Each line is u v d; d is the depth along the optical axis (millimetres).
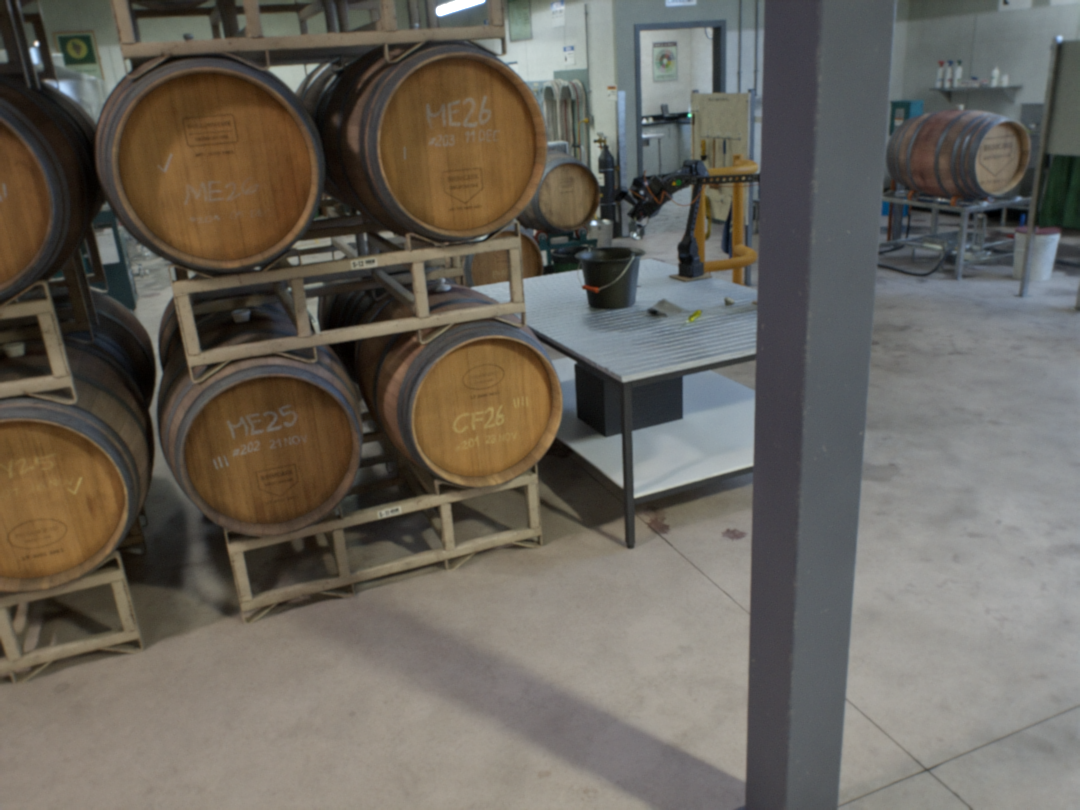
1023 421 4278
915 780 2225
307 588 3120
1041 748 2298
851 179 1474
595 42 9308
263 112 2566
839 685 1862
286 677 2782
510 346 3093
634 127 9242
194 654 2929
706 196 7420
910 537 3332
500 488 3292
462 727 2515
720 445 3689
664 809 2190
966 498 3590
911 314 6122
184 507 3988
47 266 2509
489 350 3068
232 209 2614
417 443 3010
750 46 9459
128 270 7395
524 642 2873
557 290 4422
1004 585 2998
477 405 3115
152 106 2455
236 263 2631
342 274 3826
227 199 2601
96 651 2982
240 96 2530
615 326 3735
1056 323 5713
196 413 2700
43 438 2612
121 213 2515
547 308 4096
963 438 4138
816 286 1515
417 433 3064
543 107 10800
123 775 2424
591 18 9289
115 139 2395
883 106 1454
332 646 2921
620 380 3136
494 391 3124
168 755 2486
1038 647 2680
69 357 2943
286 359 2847
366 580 3297
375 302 3888
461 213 2880
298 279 2778
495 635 2919
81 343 3271
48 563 2728
